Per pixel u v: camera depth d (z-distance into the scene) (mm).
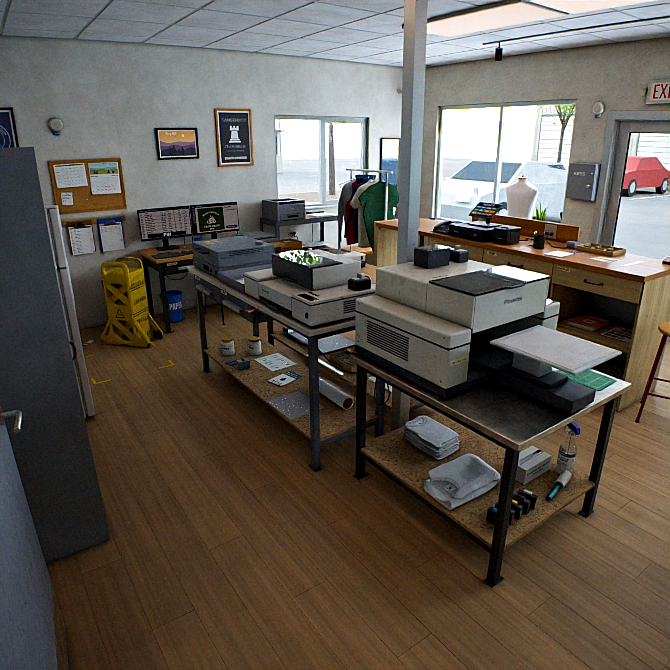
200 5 3527
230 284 3412
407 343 2318
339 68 6106
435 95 6630
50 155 4642
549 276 3804
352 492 2793
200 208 5438
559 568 2261
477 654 1872
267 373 3763
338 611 2066
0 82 4247
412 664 1840
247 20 4013
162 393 3896
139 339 4741
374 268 3917
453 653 1879
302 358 4525
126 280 4554
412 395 2368
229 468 2999
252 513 2631
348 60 6093
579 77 5045
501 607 2071
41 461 2144
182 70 5095
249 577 2233
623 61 4663
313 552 2376
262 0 3438
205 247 3709
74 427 2189
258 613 2055
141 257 5409
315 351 2729
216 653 1881
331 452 3157
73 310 3222
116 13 3654
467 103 6246
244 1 3454
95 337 5022
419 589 2169
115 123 4885
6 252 1855
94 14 3650
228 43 4949
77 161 4776
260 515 2617
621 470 2943
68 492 2252
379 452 2803
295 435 3341
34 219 1879
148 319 4908
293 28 4331
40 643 1386
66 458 2205
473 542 2428
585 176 5141
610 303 4050
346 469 2991
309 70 5892
